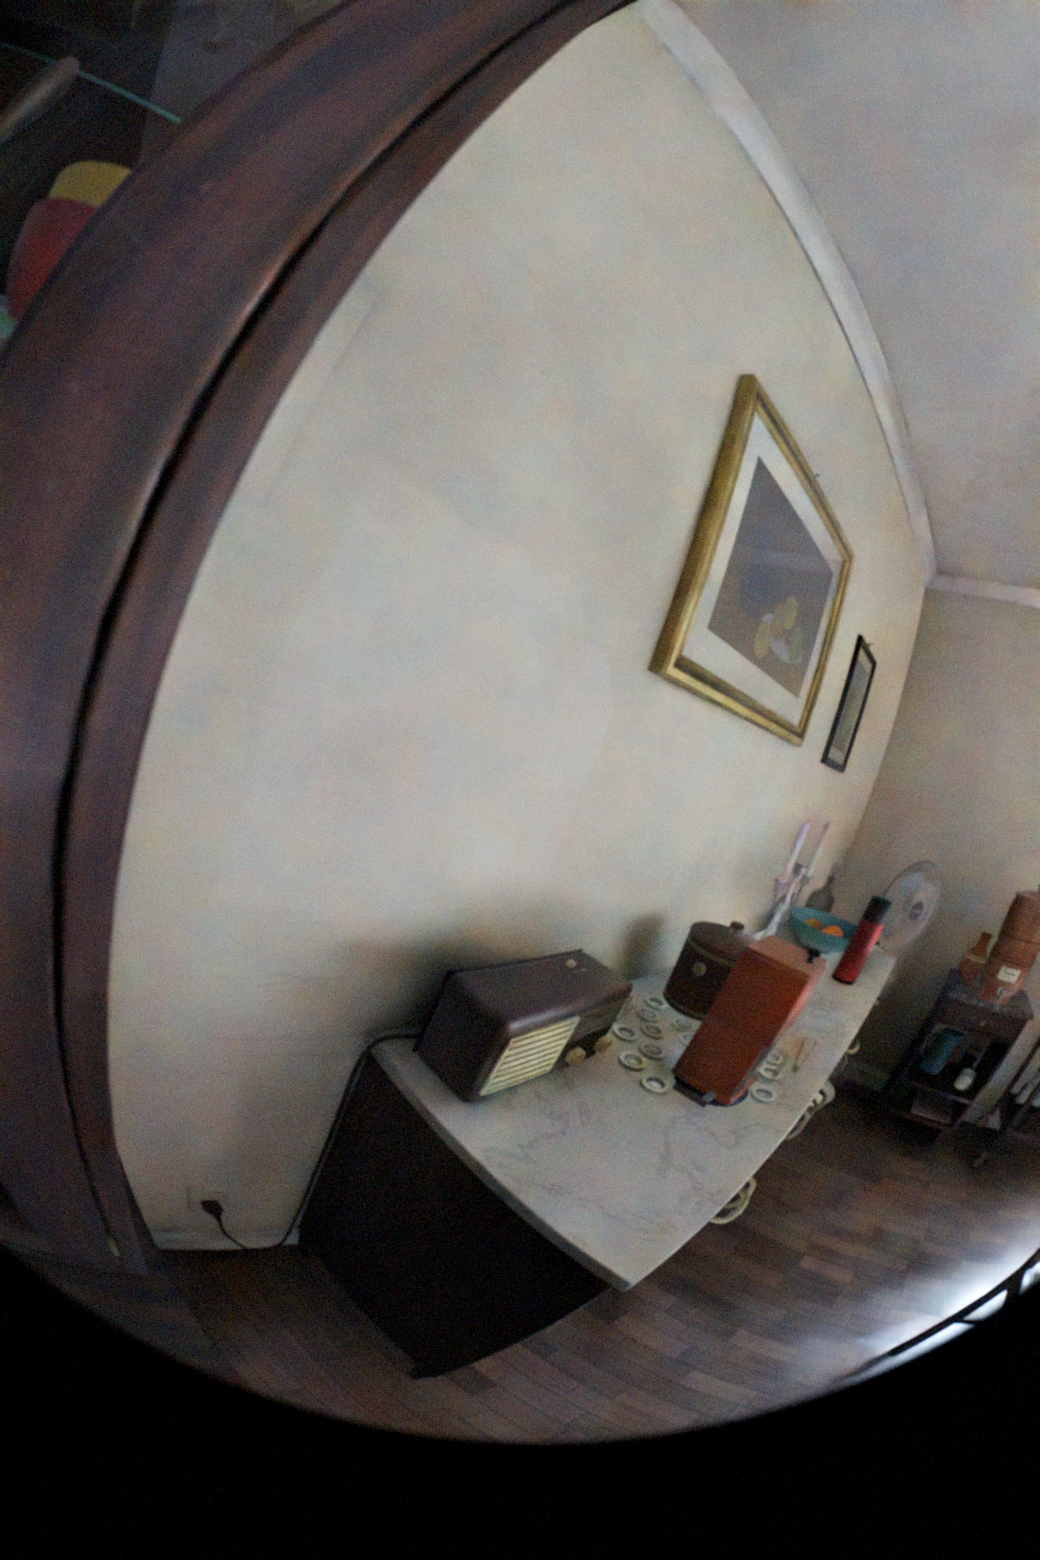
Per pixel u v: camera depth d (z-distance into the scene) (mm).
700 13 564
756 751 1136
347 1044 534
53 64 69
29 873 88
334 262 126
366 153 123
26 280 96
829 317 1165
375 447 483
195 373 110
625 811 831
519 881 697
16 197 184
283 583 446
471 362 534
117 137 226
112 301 90
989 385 1140
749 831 1212
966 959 1495
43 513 90
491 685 616
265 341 120
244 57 265
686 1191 338
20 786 88
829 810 1739
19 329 76
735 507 888
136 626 109
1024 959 1154
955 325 1034
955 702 2142
